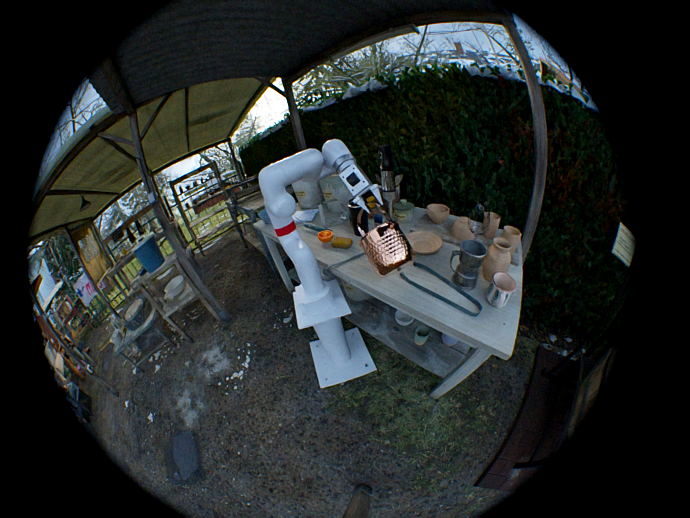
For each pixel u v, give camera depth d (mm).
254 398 897
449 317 411
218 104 1342
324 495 311
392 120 991
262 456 537
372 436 623
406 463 424
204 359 1171
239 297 1809
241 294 1846
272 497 269
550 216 490
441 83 602
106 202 1441
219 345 1298
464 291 445
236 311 1636
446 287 497
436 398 685
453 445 416
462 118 645
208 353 1226
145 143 1082
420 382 829
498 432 328
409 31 340
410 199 1210
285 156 2087
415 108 813
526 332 742
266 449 584
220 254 2830
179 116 1111
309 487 364
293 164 462
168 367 1058
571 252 389
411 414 678
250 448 576
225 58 519
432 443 481
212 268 2479
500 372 644
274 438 655
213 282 2150
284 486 359
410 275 580
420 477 313
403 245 464
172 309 1161
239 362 1150
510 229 494
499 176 698
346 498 283
